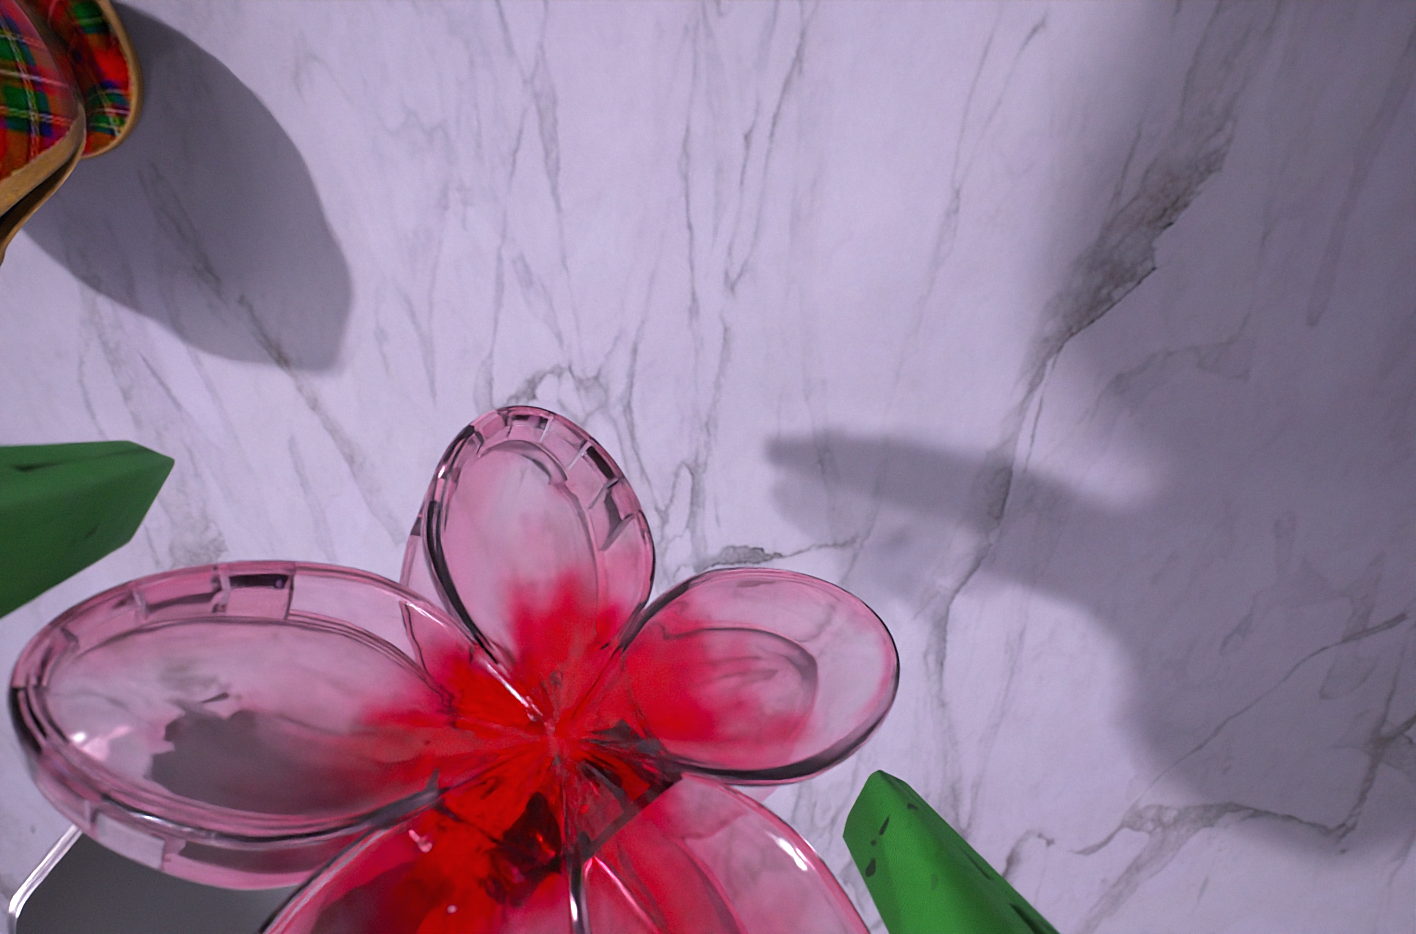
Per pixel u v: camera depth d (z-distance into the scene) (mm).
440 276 262
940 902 85
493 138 241
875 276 259
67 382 284
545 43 229
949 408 282
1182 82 232
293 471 300
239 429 292
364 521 311
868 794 102
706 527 309
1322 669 337
